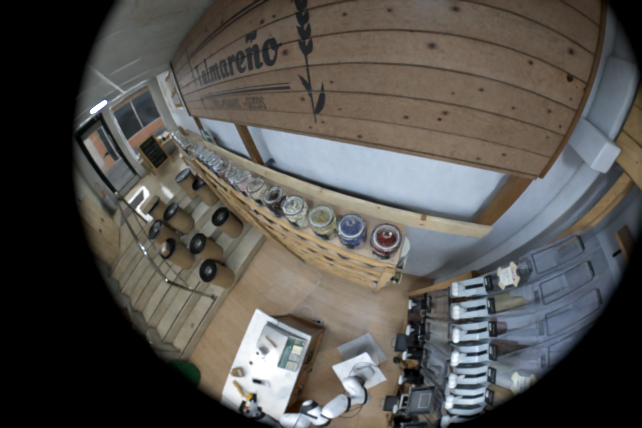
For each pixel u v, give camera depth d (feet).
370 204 2.145
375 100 1.229
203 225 5.424
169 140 7.502
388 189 2.431
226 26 1.166
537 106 0.716
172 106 5.916
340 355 2.868
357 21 0.891
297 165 2.978
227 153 3.338
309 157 2.666
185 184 4.943
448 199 2.112
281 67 1.319
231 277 4.401
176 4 0.544
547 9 0.317
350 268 3.083
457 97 0.975
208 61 1.623
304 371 1.719
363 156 2.194
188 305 2.386
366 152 2.130
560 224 1.135
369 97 1.231
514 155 1.005
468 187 1.852
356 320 4.151
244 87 1.668
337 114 1.441
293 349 1.787
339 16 0.898
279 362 1.357
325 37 1.028
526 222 1.767
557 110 0.632
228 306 3.656
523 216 1.730
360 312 4.436
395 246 1.817
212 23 1.165
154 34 0.687
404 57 0.952
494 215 1.523
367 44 0.977
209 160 3.336
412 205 2.473
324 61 1.160
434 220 1.863
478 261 2.903
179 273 3.016
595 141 0.440
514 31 0.542
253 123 2.054
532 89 0.679
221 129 3.633
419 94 1.074
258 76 1.482
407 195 2.364
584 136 0.573
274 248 6.662
